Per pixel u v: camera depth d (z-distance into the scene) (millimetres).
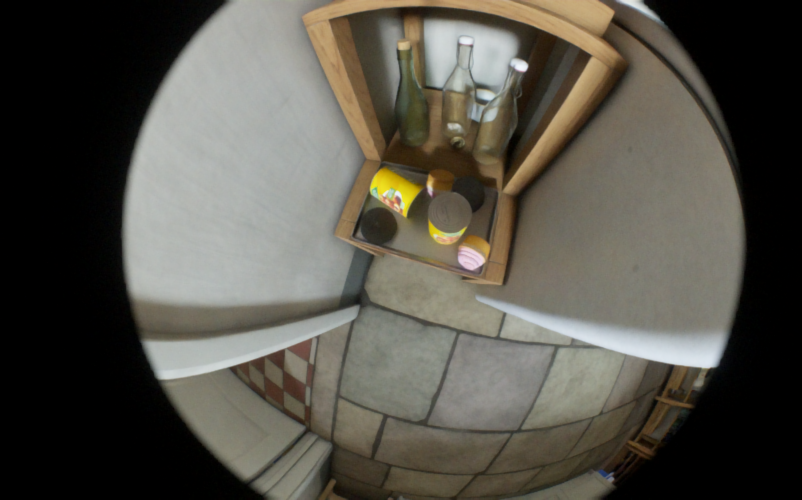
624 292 105
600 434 457
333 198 407
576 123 199
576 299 170
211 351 99
